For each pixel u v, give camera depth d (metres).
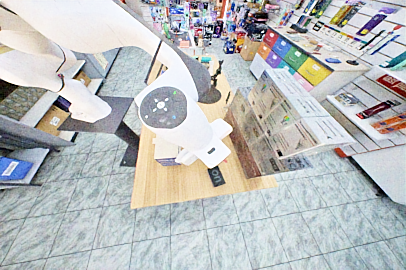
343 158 1.519
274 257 0.977
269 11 2.146
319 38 1.612
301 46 1.461
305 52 1.399
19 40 0.319
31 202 1.119
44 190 1.179
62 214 1.078
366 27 1.128
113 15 0.185
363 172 1.424
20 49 0.342
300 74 1.596
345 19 1.260
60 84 0.484
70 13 0.168
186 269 0.919
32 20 0.170
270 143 0.306
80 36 0.191
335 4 1.418
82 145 1.470
